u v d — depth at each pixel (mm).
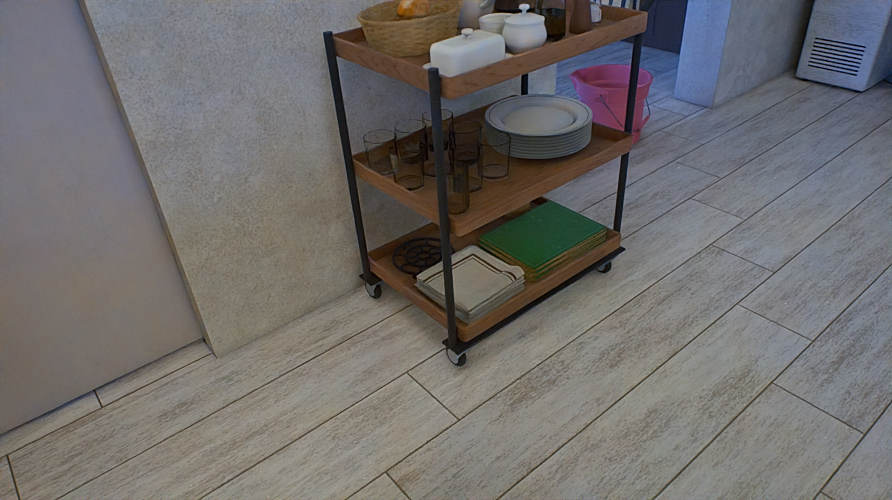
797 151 2417
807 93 2890
